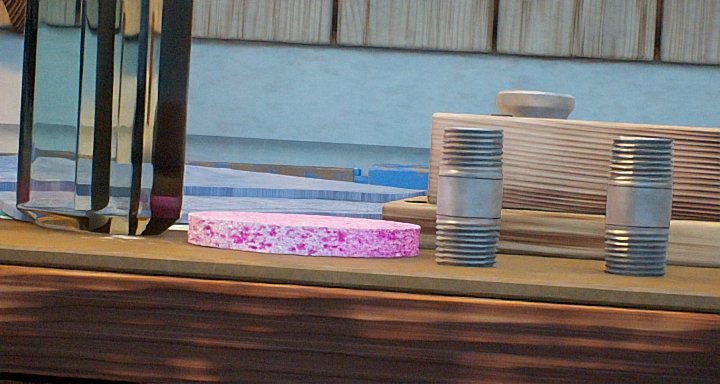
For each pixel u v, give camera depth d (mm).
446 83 1269
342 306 653
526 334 644
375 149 1277
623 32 1233
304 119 1283
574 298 645
